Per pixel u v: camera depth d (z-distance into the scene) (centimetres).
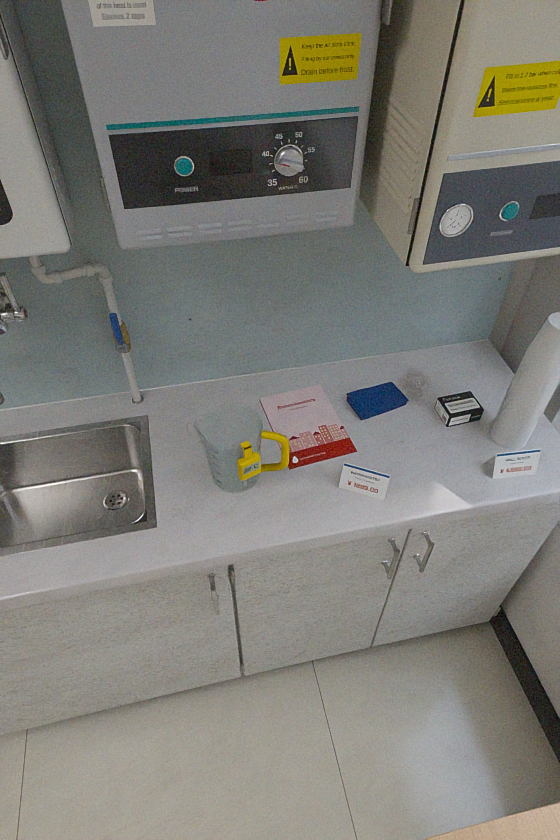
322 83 74.6
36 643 111.2
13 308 97.7
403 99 76.5
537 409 107.2
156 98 71.7
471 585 139.6
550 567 140.9
